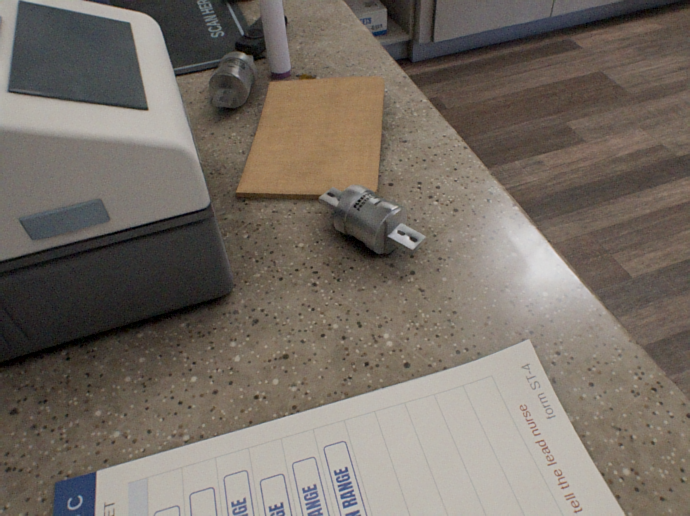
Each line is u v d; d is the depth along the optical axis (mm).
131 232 237
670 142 1844
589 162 1790
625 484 222
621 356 261
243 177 356
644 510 215
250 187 349
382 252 307
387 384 256
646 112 1966
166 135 218
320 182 350
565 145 1856
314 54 472
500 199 339
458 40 2279
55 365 270
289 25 511
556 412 240
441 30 2140
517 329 274
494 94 2085
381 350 268
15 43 228
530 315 279
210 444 237
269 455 233
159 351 273
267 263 310
